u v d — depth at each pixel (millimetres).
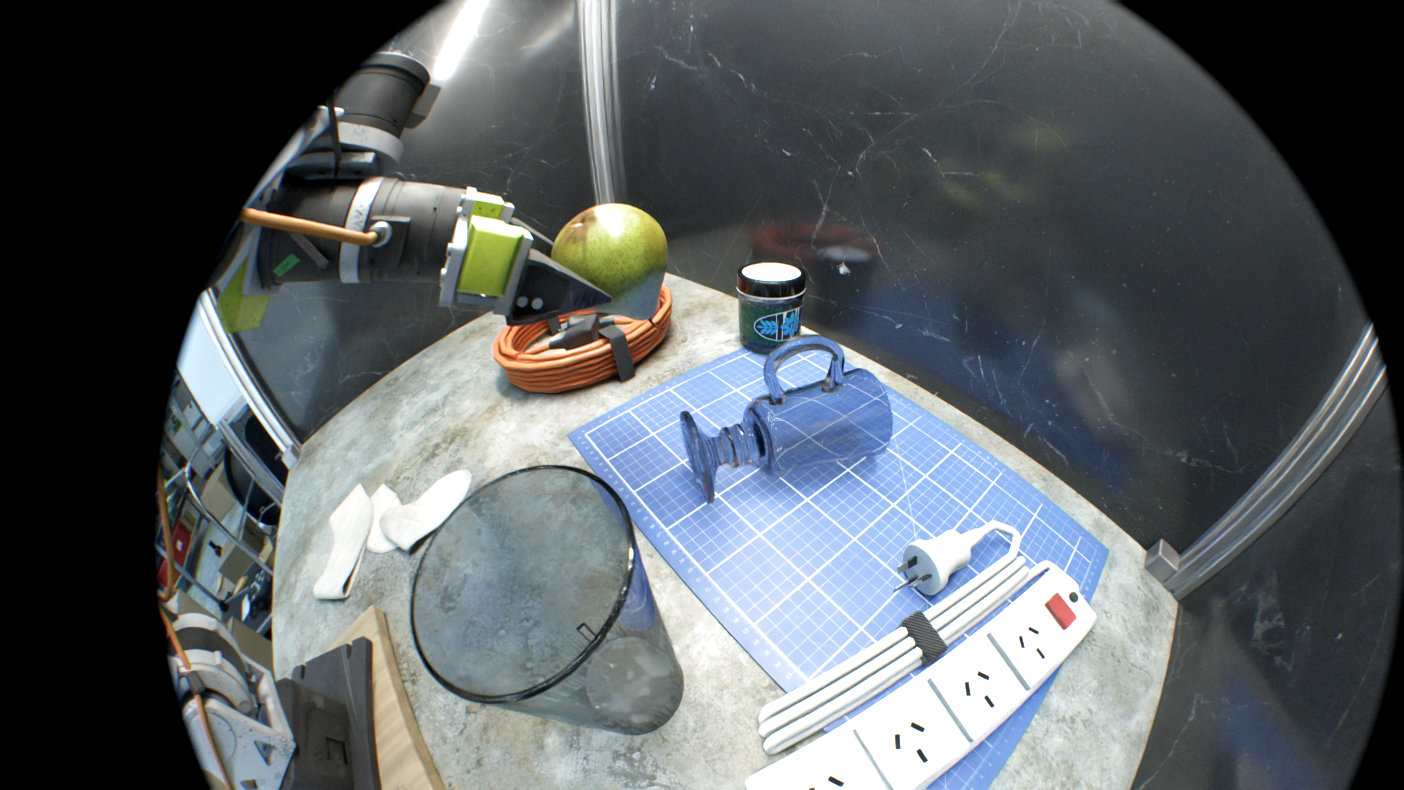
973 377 368
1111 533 319
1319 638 77
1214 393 185
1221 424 191
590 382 394
